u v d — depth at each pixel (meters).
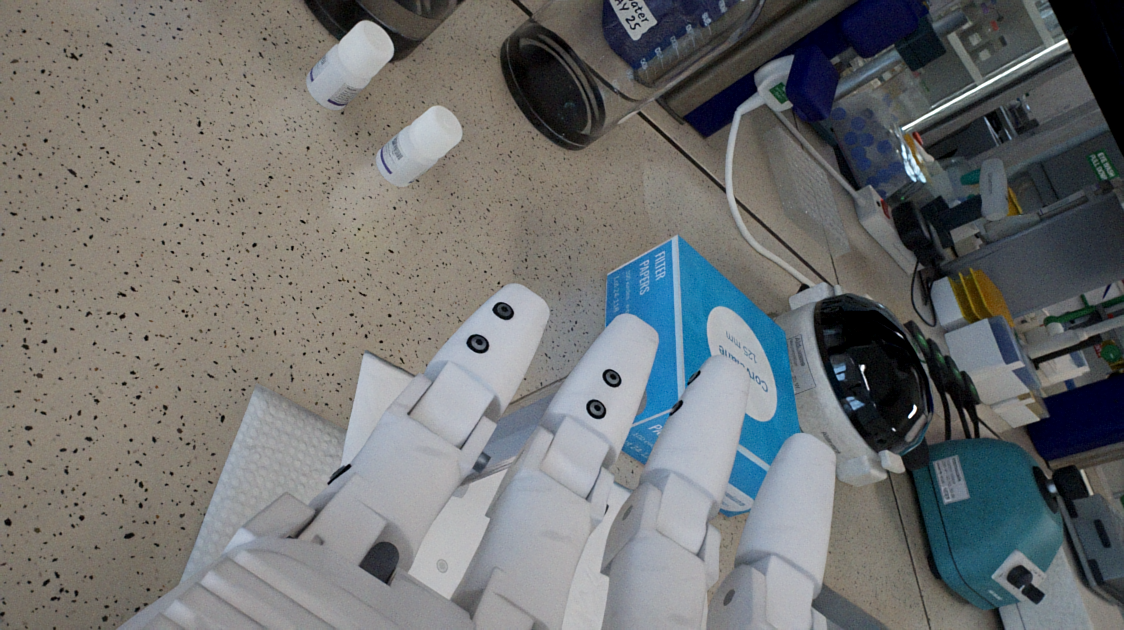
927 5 1.103
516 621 0.087
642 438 0.466
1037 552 0.781
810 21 0.688
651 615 0.101
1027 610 0.860
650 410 0.452
